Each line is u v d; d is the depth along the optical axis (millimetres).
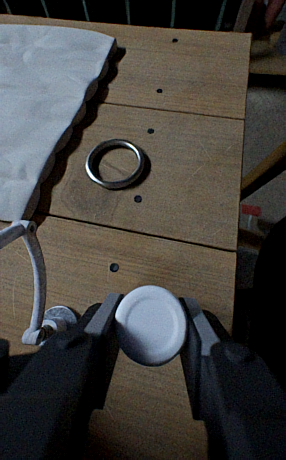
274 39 1224
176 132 199
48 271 156
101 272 154
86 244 162
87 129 206
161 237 165
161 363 61
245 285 694
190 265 152
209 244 158
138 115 210
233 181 176
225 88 217
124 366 131
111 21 1311
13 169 177
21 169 176
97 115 212
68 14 1371
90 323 61
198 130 199
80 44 239
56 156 195
